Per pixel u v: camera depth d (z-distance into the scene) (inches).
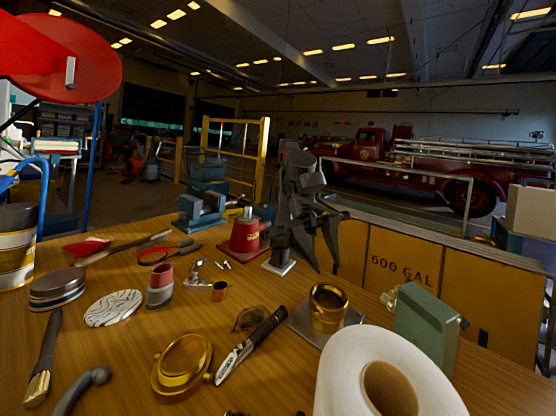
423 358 7.96
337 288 20.62
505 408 14.05
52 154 87.09
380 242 64.10
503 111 404.84
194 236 32.53
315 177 13.82
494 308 49.32
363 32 338.38
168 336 16.45
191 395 12.93
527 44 304.68
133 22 382.21
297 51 433.13
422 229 63.09
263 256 29.07
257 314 19.38
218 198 37.60
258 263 27.32
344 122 625.10
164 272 19.07
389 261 62.39
